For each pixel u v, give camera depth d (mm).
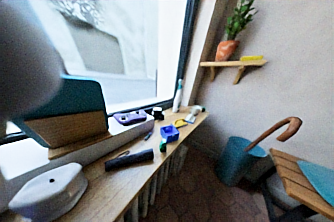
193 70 790
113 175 302
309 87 661
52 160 263
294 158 749
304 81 662
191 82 830
